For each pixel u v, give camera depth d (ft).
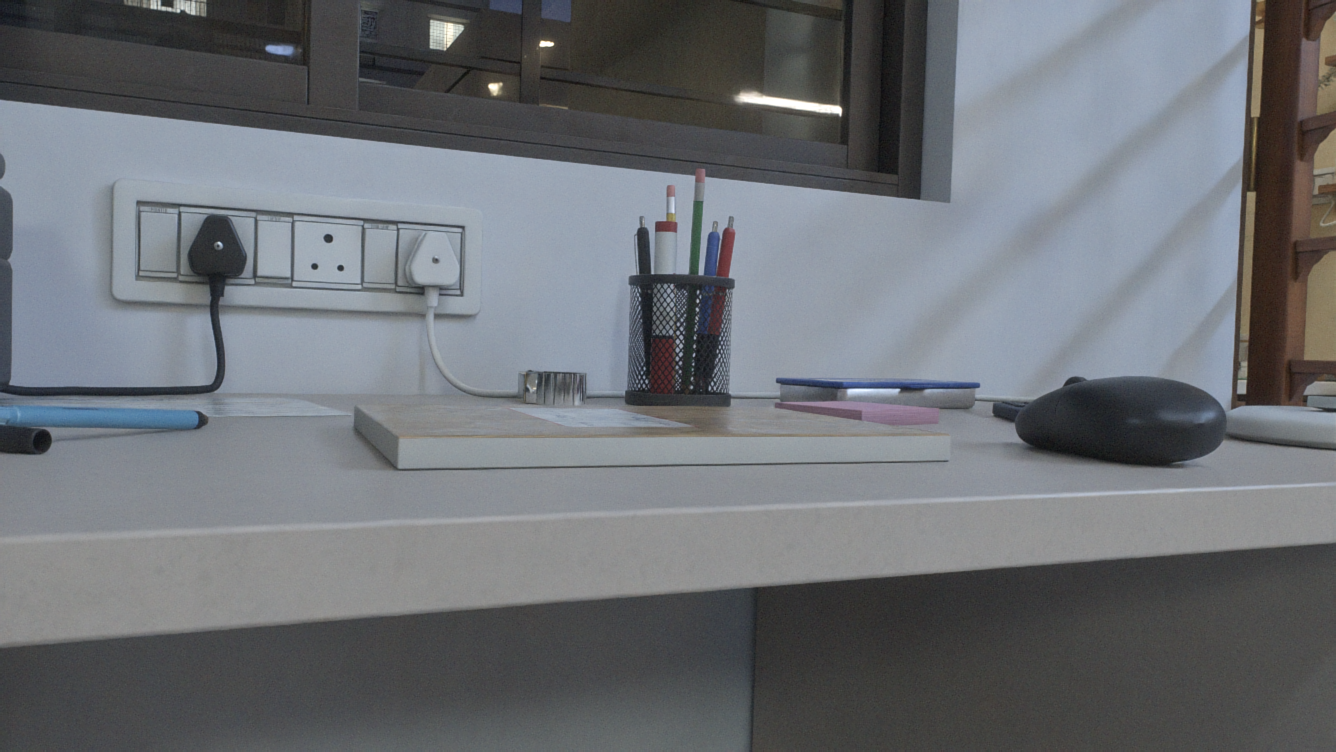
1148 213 3.848
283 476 1.091
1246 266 9.132
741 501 1.015
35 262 2.387
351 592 0.842
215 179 2.535
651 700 3.077
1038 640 2.107
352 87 2.821
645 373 2.508
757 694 3.152
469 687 2.846
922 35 3.578
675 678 3.108
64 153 2.402
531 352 2.883
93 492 0.948
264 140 2.578
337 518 0.852
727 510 0.985
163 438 1.433
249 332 2.580
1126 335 3.826
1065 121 3.663
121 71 2.592
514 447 1.211
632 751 3.058
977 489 1.162
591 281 2.949
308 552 0.827
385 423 1.317
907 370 3.420
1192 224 3.946
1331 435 1.851
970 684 2.289
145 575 0.780
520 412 1.594
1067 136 3.670
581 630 2.976
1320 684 1.582
